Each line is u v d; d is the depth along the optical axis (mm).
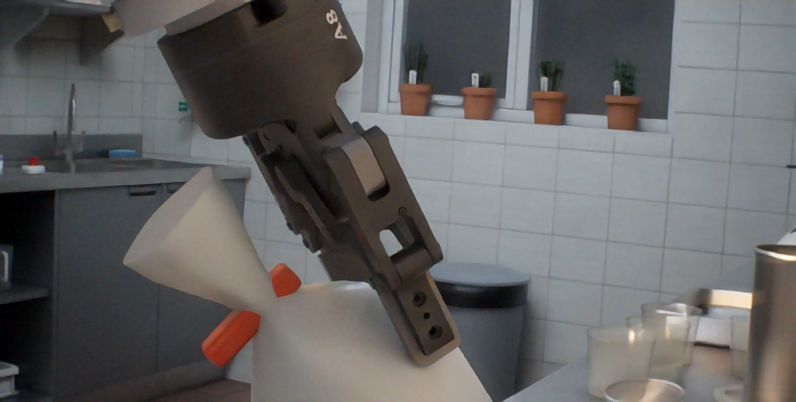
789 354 941
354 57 440
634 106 3727
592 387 1203
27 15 3787
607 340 3773
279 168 445
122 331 3866
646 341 1465
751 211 3518
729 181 3547
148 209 3937
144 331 3975
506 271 3701
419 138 4078
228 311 4429
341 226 438
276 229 4399
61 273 3570
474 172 3980
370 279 435
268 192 4408
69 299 3614
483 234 3976
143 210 3913
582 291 3808
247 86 419
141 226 3911
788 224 3461
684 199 3622
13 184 3319
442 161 4038
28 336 3614
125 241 3841
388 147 406
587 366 1303
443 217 4048
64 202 3555
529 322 3908
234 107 424
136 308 3925
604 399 1154
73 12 4042
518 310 3663
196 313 4243
